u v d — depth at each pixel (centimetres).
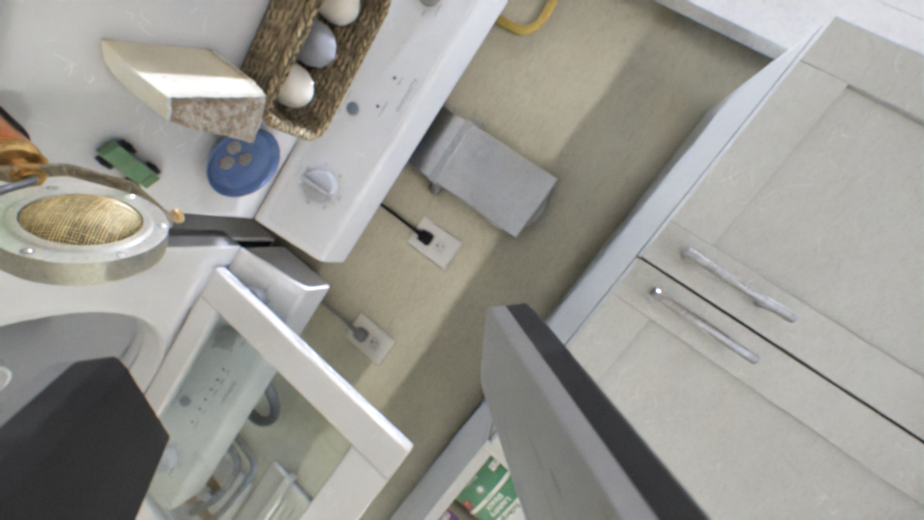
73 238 23.1
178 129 47.6
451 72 66.9
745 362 43.0
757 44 59.2
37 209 23.0
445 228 84.6
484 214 74.6
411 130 68.1
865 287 40.4
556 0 72.4
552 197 78.0
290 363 62.6
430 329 86.3
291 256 80.8
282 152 65.6
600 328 47.2
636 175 73.5
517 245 80.2
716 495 44.9
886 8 53.1
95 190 27.5
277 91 47.1
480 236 82.4
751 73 67.8
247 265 71.5
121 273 24.6
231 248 69.4
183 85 35.6
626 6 73.1
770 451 43.2
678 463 45.9
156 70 35.6
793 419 42.5
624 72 73.6
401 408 88.8
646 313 45.7
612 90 74.3
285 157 67.0
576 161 76.5
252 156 59.9
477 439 60.1
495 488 59.8
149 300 60.6
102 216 24.5
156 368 73.6
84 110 38.3
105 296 53.3
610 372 47.7
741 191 42.6
